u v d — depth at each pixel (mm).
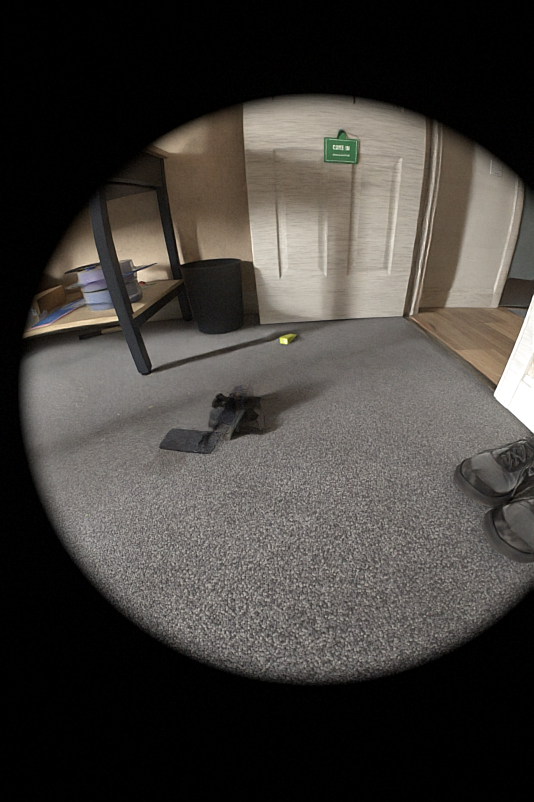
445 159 1102
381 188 1011
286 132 842
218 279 1036
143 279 1246
